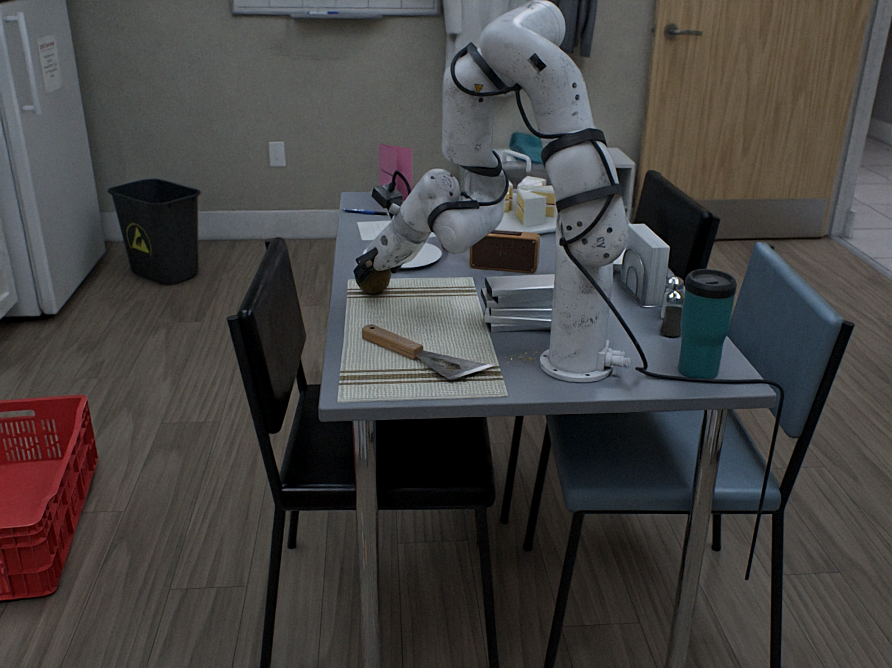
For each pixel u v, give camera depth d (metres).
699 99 4.108
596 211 1.293
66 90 3.558
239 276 3.892
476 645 1.932
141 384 2.984
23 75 3.124
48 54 3.365
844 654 1.923
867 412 2.881
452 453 1.761
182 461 2.567
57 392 2.926
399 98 4.133
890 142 6.390
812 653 1.924
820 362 1.549
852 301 3.731
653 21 4.082
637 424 1.873
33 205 3.212
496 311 1.643
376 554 1.588
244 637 1.944
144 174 4.182
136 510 2.353
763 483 1.568
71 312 3.515
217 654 1.898
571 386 1.467
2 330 3.354
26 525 1.952
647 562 2.190
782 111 4.168
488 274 1.925
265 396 1.569
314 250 4.209
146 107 4.054
